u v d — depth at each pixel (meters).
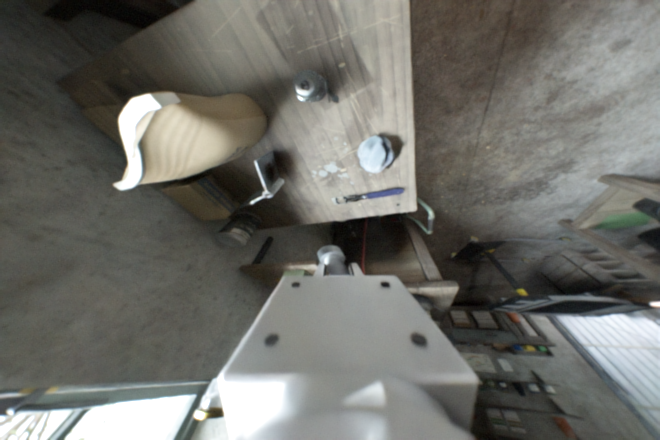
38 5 0.260
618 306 1.239
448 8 0.662
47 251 0.240
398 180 0.375
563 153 1.052
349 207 0.451
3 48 0.246
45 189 0.250
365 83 0.249
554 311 1.440
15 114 0.242
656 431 1.925
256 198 0.357
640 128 0.922
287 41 0.222
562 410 2.104
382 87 0.251
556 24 0.673
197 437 0.448
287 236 0.825
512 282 1.486
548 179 1.195
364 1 0.193
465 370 0.061
